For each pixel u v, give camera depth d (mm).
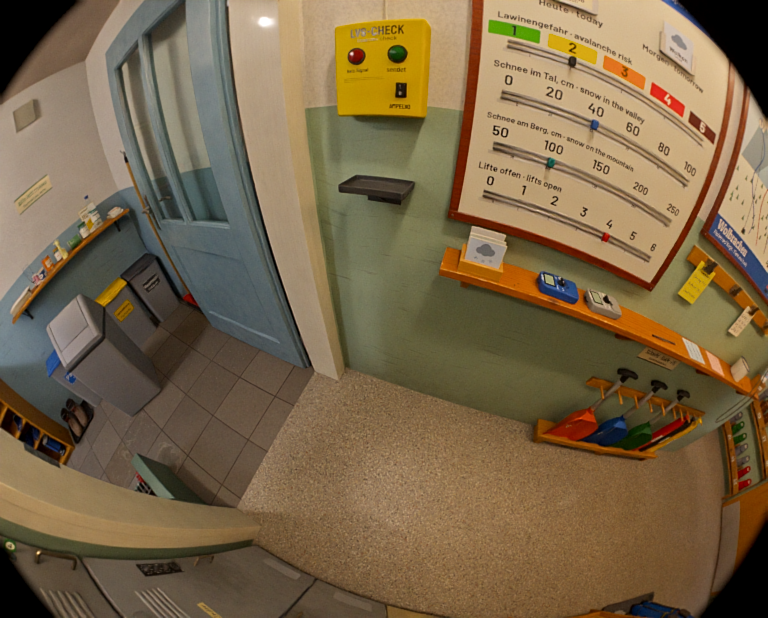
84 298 745
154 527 311
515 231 538
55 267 698
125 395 1032
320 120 520
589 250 477
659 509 609
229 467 1032
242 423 1207
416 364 1169
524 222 516
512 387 1021
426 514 927
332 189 673
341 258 864
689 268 329
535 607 501
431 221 641
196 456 1041
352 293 977
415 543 834
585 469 962
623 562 490
